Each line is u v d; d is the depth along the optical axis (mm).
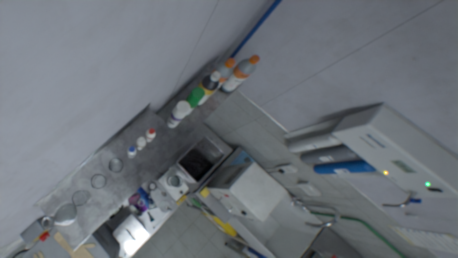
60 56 206
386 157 707
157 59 414
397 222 990
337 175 1057
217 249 2176
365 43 637
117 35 250
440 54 541
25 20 151
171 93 824
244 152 1568
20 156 305
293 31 764
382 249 1187
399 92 656
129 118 626
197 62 729
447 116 611
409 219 932
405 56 591
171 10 301
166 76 566
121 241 1241
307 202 1421
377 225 1093
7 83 184
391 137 667
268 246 1637
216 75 735
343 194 1124
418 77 600
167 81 619
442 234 861
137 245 1235
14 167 318
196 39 505
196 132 1614
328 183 1151
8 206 436
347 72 724
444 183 631
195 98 749
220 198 1329
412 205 877
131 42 287
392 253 1150
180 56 516
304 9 694
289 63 857
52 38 182
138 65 367
